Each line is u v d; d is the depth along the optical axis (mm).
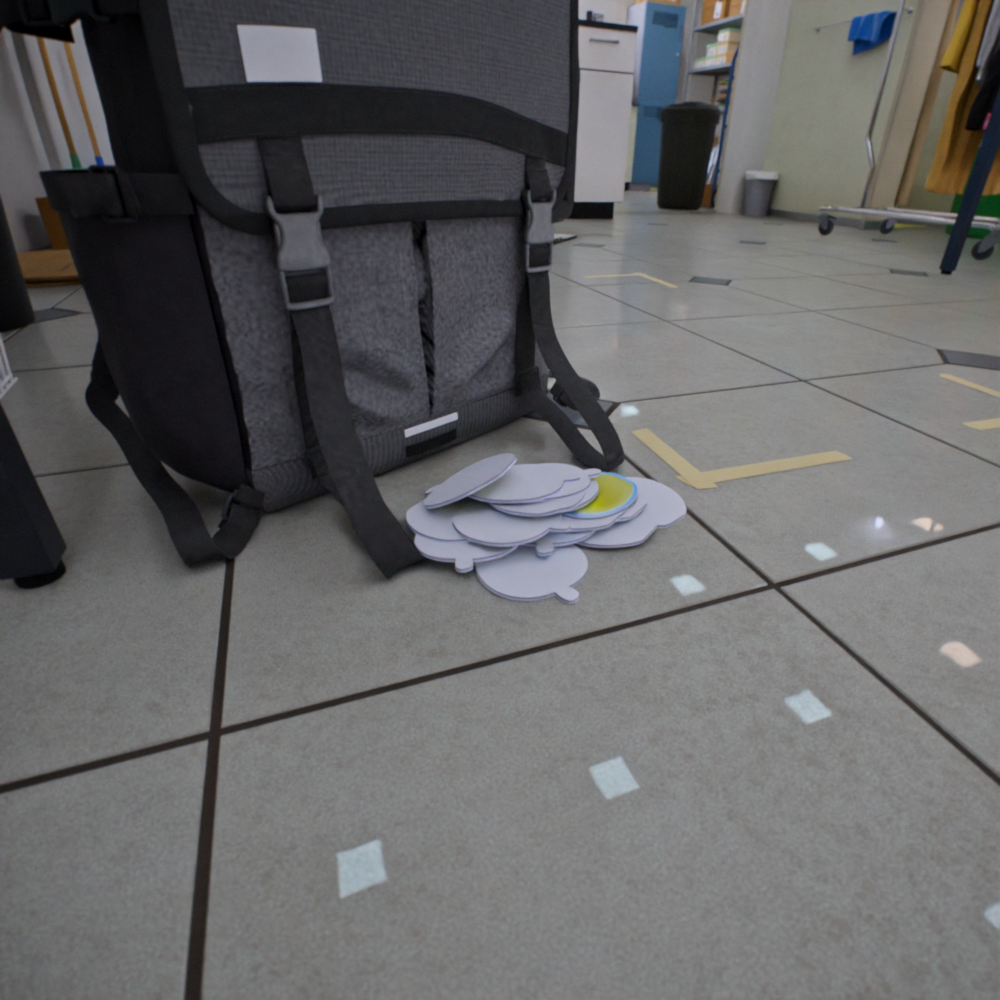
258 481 502
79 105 2574
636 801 304
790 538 524
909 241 2851
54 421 707
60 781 305
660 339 1101
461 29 458
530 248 597
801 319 1286
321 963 239
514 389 693
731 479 618
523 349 668
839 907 262
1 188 1710
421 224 517
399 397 568
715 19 6049
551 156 588
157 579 451
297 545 495
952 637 418
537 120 553
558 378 626
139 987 229
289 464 515
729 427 742
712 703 361
